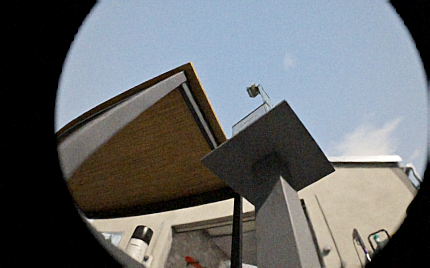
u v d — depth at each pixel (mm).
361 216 2368
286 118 511
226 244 5456
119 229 3805
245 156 577
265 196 446
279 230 344
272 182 468
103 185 903
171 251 3516
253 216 3320
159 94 403
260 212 416
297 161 587
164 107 675
